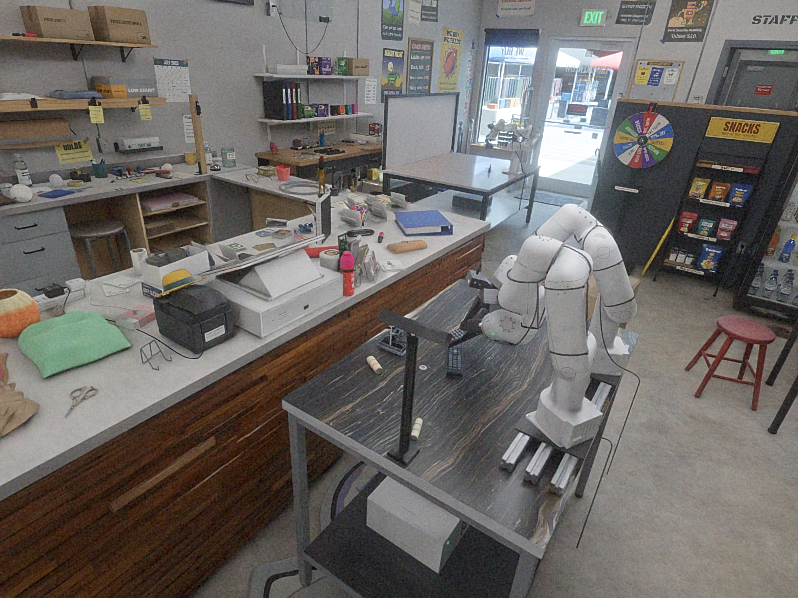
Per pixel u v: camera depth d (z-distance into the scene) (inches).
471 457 45.83
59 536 45.21
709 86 231.76
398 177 192.64
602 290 50.02
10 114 113.35
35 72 114.91
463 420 50.56
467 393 54.78
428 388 55.24
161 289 66.68
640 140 167.14
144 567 55.26
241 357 56.98
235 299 61.79
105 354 54.67
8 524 40.68
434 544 59.26
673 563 73.73
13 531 41.43
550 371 59.68
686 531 79.08
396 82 232.81
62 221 112.60
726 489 87.68
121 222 136.15
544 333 68.25
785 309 146.48
